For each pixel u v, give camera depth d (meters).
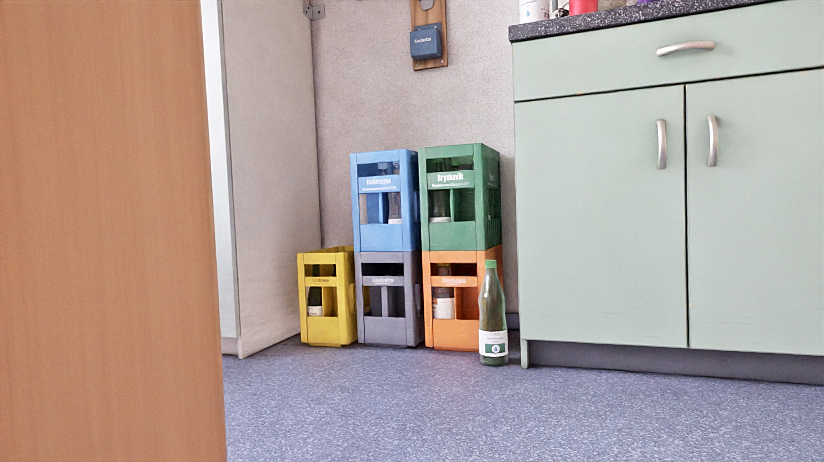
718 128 1.166
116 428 0.064
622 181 1.240
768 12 1.123
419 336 1.633
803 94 1.110
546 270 1.313
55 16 0.058
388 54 1.909
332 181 2.020
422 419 1.065
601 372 1.317
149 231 0.069
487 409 1.105
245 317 1.585
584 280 1.283
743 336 1.173
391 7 1.895
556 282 1.306
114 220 0.065
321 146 2.028
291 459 0.916
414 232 1.614
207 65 1.525
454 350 1.560
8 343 0.053
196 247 0.078
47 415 0.056
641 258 1.235
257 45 1.673
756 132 1.142
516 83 1.312
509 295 1.806
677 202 1.202
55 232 0.058
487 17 1.777
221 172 1.530
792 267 1.134
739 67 1.146
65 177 0.059
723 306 1.183
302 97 1.925
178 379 0.074
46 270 0.057
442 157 1.529
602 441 0.939
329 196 2.029
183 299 0.075
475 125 1.813
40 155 0.056
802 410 1.048
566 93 1.272
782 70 1.121
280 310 1.761
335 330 1.655
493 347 1.388
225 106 1.523
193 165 0.077
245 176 1.599
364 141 1.963
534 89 1.298
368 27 1.930
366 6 1.928
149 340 0.069
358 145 1.973
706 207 1.183
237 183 1.563
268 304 1.697
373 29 1.924
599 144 1.253
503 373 1.337
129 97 0.067
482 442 0.952
